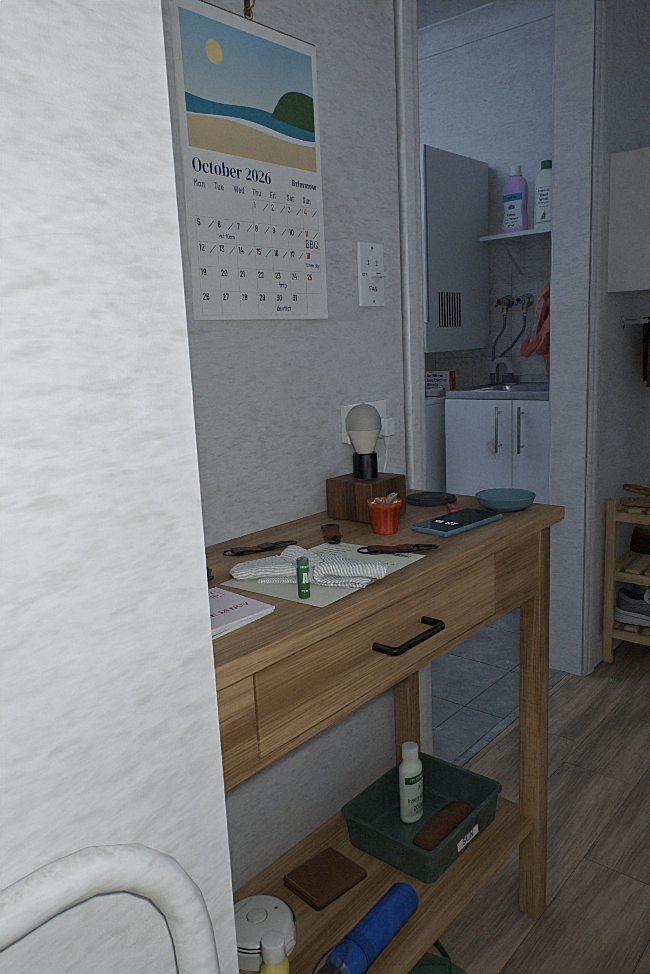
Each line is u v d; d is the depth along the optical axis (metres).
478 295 3.246
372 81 1.350
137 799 0.393
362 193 1.356
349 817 1.304
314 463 1.323
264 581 0.948
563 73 2.111
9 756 0.336
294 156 1.210
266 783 1.302
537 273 3.181
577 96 2.097
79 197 0.337
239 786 1.251
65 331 0.338
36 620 0.340
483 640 2.718
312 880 1.228
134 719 0.387
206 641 0.420
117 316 0.358
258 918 1.117
